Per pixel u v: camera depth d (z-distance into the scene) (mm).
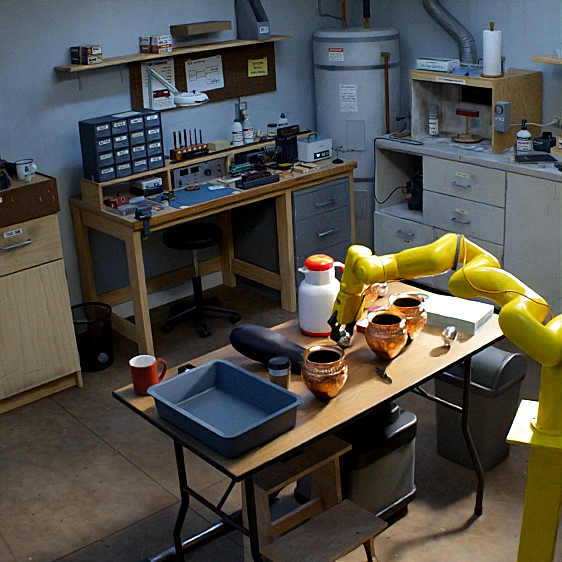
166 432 2232
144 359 2446
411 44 5159
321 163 4789
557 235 4000
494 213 4271
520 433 2125
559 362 1976
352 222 4929
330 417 2245
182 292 5051
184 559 2798
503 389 3036
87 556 2820
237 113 4988
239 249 5076
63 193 4373
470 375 2810
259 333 2507
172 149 4475
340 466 2759
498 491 3059
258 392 2313
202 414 2286
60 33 4128
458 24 4726
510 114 4334
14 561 2790
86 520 3022
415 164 5096
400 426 2832
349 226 4890
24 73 4053
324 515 2642
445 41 4947
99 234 4584
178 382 2338
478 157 4265
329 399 2338
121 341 4516
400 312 2550
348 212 4857
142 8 4409
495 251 4333
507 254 4276
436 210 4577
